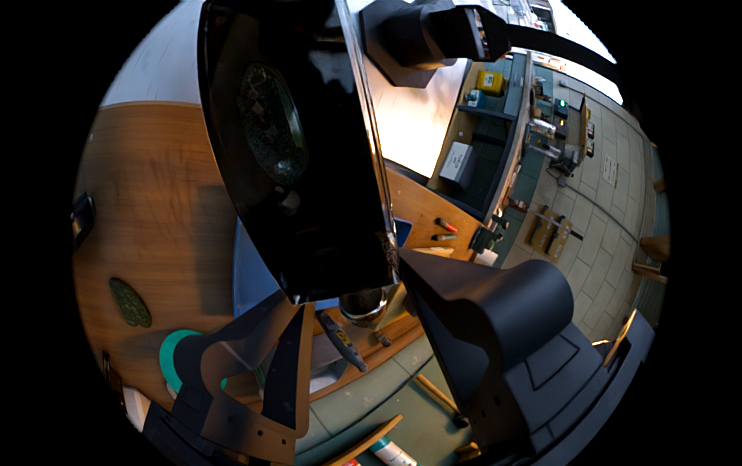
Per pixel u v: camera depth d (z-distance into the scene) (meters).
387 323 0.544
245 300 0.199
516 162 1.087
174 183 0.095
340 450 0.282
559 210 1.064
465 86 1.158
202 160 0.108
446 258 0.058
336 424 0.380
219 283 0.168
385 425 0.345
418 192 0.349
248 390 0.286
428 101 0.318
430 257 0.063
